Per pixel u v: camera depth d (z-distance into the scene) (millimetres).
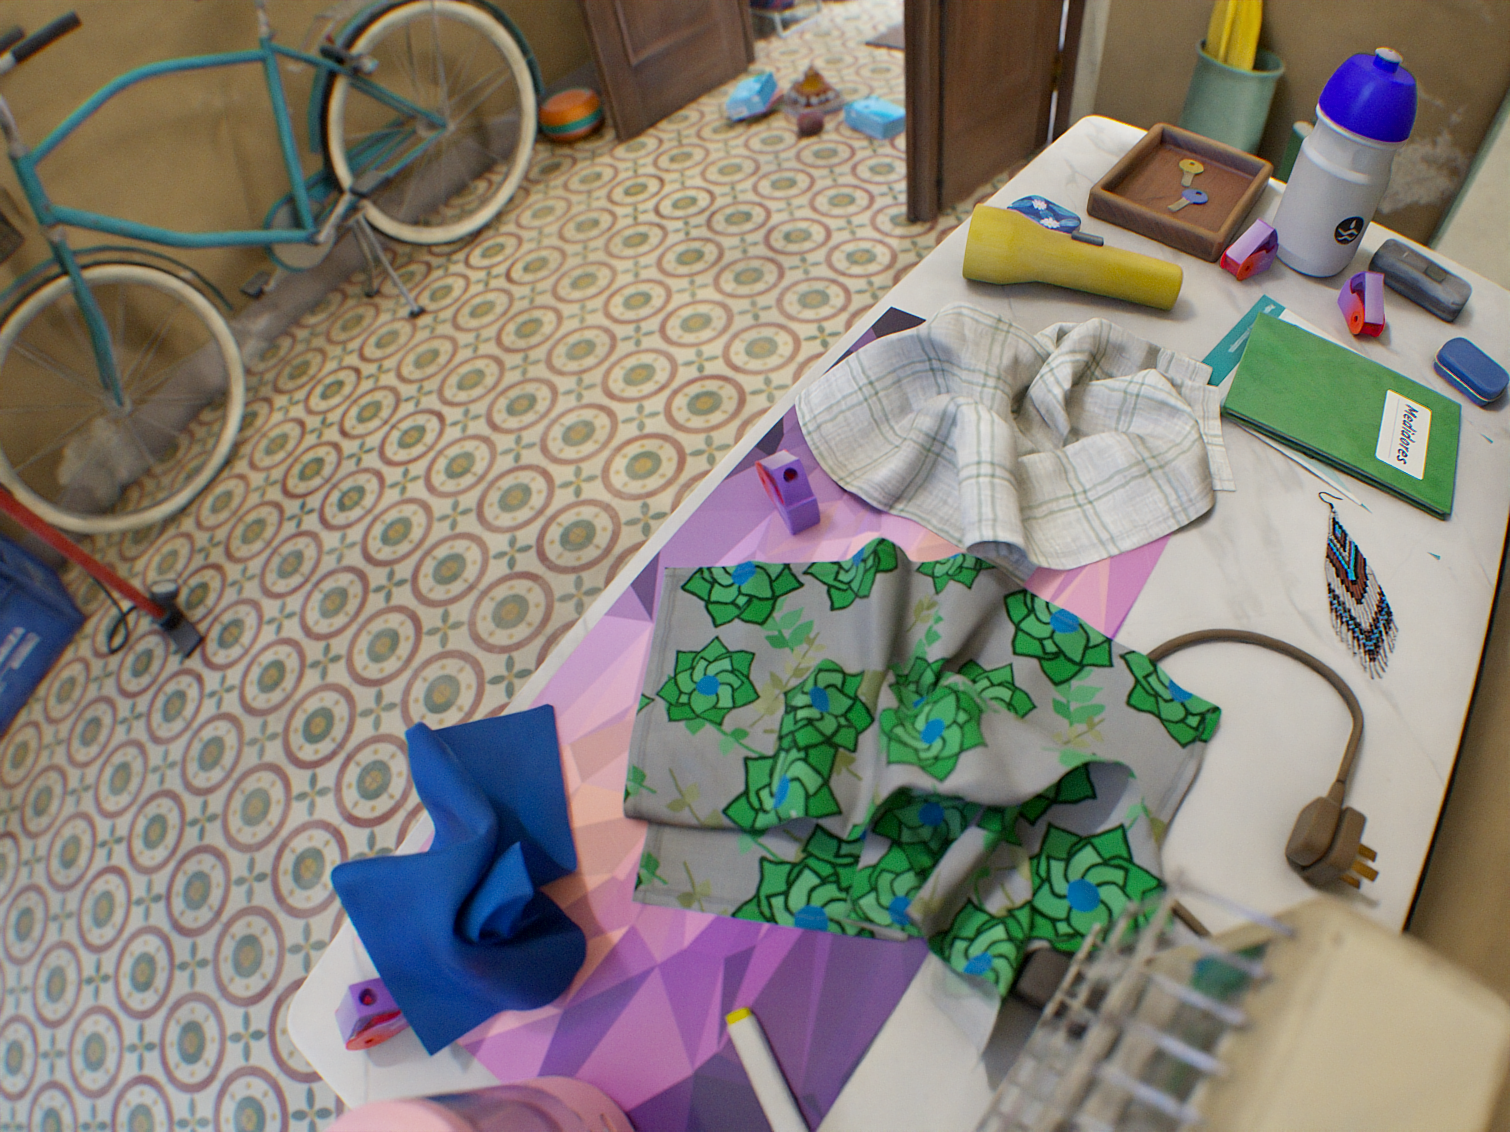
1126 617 425
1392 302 547
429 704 1292
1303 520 453
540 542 1429
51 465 1348
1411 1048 151
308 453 1567
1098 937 346
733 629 420
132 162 1176
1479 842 346
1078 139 639
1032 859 364
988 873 358
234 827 1196
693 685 409
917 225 1818
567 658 420
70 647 1371
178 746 1263
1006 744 355
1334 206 488
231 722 1283
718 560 443
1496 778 359
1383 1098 147
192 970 1087
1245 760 390
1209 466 447
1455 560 441
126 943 1100
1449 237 1415
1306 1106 148
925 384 477
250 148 1407
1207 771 388
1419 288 534
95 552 1486
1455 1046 150
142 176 1215
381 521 1468
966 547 407
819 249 1781
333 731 1273
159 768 1244
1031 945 344
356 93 1557
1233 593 431
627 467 1498
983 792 328
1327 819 345
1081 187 602
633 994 346
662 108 2083
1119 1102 186
